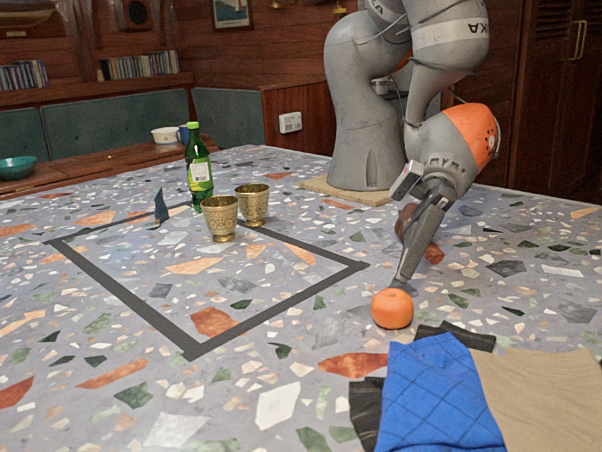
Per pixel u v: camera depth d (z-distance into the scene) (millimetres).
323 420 565
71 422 588
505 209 1162
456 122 900
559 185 3332
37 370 688
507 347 664
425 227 781
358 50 1207
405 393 558
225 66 3329
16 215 1344
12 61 2996
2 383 666
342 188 1329
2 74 2843
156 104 3409
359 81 1242
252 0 2959
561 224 1058
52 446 555
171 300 849
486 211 1157
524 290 809
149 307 830
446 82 915
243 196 1112
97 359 702
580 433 515
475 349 656
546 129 2981
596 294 785
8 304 873
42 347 740
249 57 3128
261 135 3161
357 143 1295
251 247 1042
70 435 569
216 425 568
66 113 3014
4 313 843
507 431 511
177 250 1051
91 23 3246
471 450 510
